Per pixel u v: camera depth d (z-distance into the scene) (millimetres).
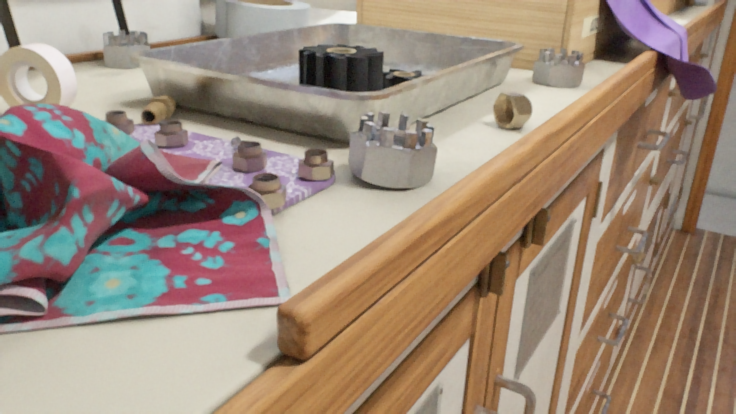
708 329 1903
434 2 773
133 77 630
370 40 750
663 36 888
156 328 234
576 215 763
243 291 257
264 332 234
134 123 481
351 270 239
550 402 912
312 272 278
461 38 695
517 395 708
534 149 401
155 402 198
